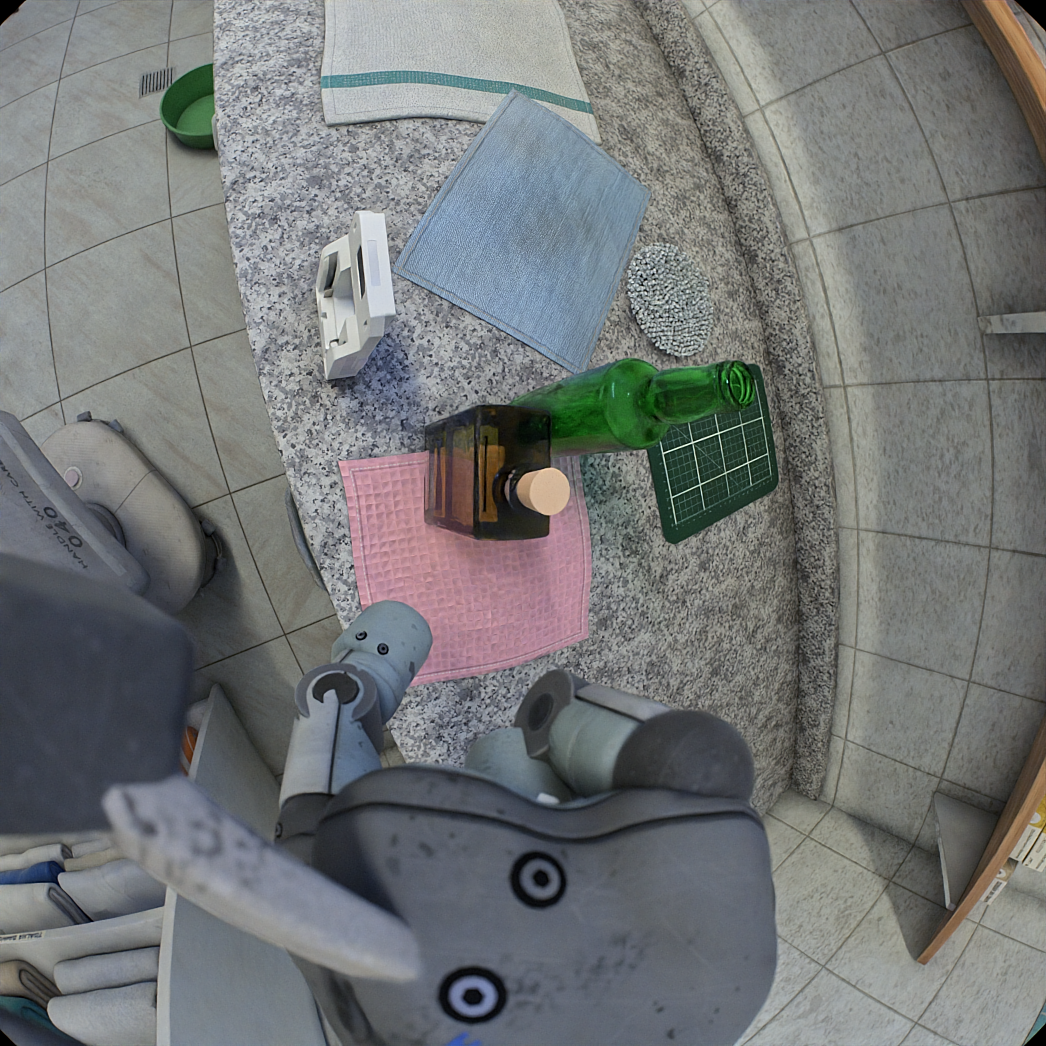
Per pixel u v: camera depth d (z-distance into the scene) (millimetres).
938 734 481
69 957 268
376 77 298
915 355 402
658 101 451
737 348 541
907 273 368
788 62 334
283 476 1115
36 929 335
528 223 392
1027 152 168
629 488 478
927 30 168
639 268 447
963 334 338
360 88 294
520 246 392
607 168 424
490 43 338
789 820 717
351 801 56
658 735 69
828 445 547
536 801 68
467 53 330
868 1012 295
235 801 791
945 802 456
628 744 74
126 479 730
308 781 88
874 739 596
